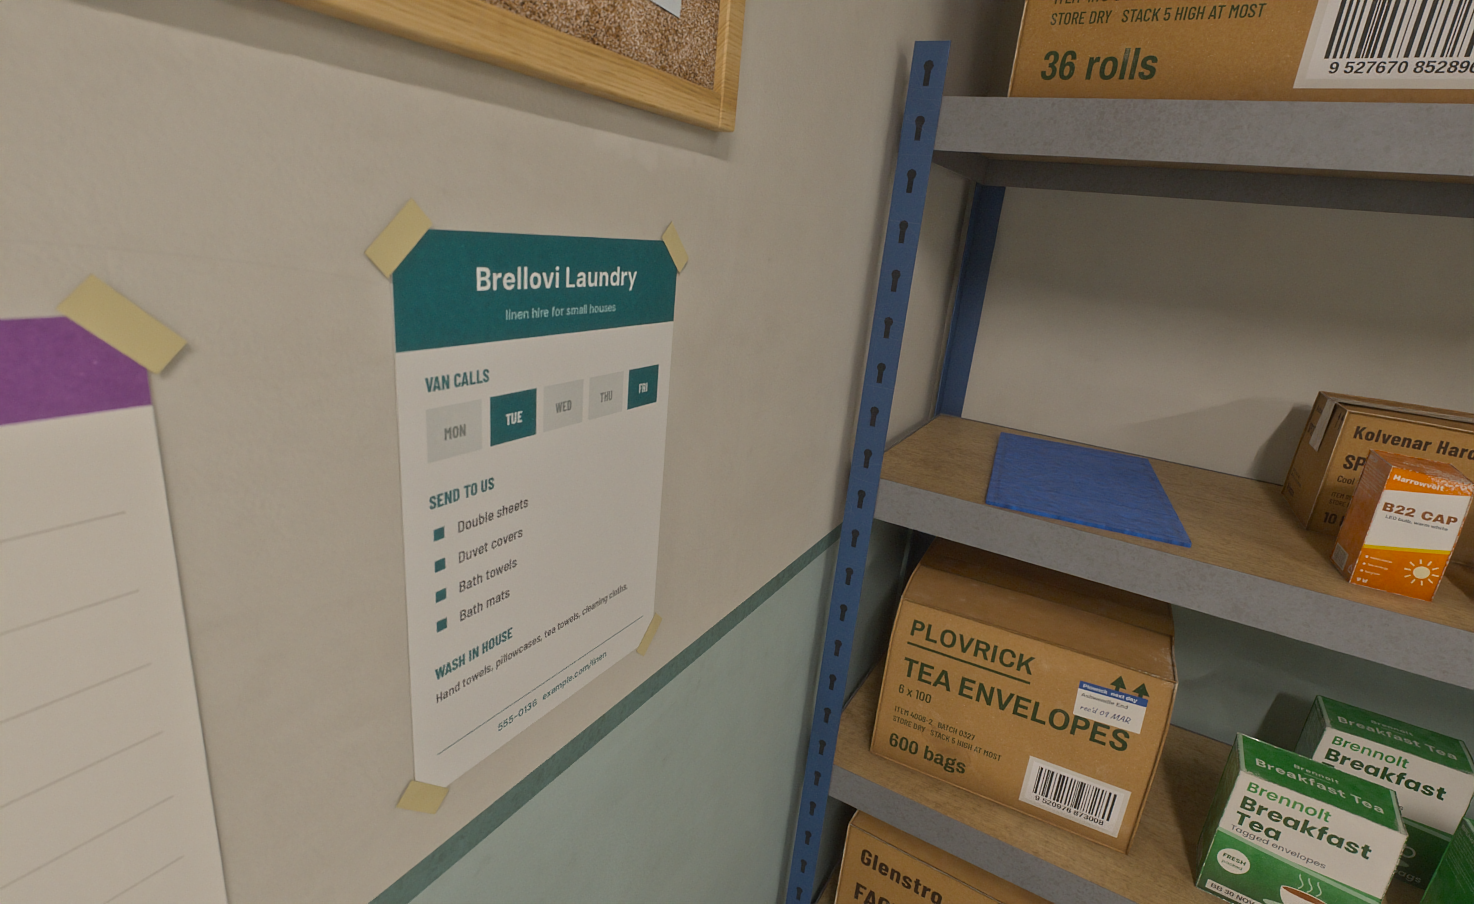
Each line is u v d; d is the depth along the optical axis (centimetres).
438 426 34.1
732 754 77.8
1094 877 82.0
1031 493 82.4
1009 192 107.7
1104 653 83.0
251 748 29.9
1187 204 97.4
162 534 25.0
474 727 41.1
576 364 41.5
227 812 29.6
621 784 57.9
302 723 31.7
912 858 98.7
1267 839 77.2
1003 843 85.3
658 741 61.9
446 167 31.6
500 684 42.1
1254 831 77.7
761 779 88.2
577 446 43.3
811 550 85.0
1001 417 115.3
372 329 30.3
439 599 36.6
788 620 83.6
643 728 59.0
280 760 31.1
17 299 20.6
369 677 34.2
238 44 23.8
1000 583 96.8
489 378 36.2
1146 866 84.2
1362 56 59.5
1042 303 108.8
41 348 21.1
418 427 33.2
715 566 63.7
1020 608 91.0
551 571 43.8
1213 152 61.7
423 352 32.5
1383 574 66.6
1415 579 65.6
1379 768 84.8
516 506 39.9
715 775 74.9
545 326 38.7
